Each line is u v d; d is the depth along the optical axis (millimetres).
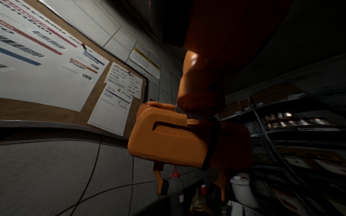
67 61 280
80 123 256
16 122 195
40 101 219
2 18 247
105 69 386
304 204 1074
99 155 276
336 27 1073
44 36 272
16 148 195
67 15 347
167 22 93
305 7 886
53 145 215
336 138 1110
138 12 769
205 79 145
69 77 268
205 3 82
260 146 1364
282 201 1008
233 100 1972
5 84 208
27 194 192
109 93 376
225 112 1633
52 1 335
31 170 196
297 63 1365
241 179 501
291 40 1077
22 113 203
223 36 100
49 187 202
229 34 97
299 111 1270
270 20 94
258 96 1323
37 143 205
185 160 120
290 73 1452
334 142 1106
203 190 503
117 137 345
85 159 244
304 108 1262
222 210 386
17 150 194
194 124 134
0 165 186
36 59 243
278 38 1033
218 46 112
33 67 234
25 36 251
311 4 883
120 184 292
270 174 1208
